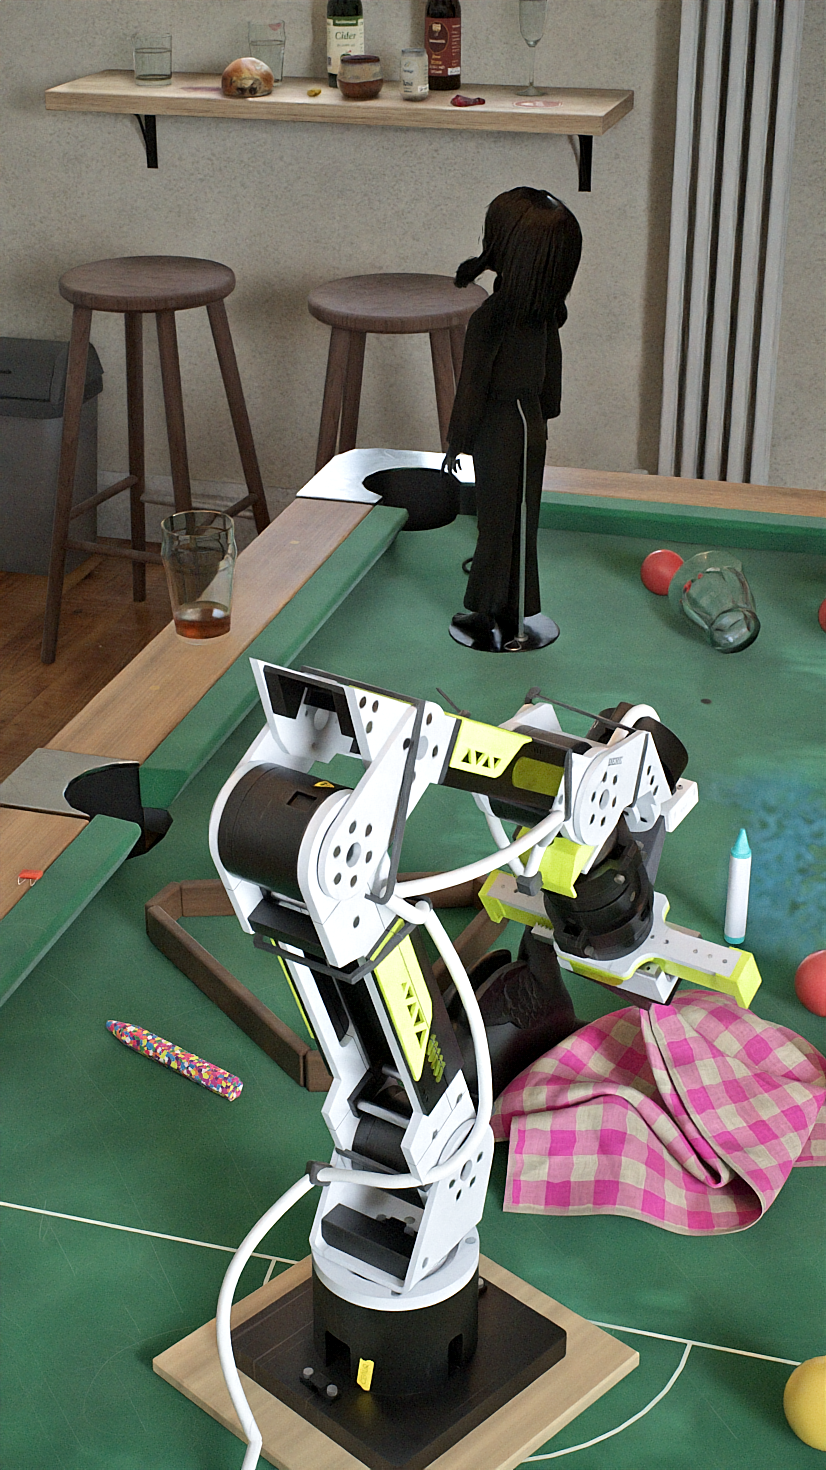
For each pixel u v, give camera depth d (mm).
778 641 2123
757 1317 1220
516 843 1051
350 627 2163
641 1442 1132
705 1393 1165
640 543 2380
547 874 1180
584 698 2001
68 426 3836
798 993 1490
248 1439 1102
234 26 4090
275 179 4200
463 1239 1143
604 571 2302
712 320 4060
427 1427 1108
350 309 3551
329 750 1009
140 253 4356
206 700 1908
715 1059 1361
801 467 4133
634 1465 1117
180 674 1961
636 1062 1404
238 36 4097
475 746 1006
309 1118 1398
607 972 1257
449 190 4104
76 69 4225
